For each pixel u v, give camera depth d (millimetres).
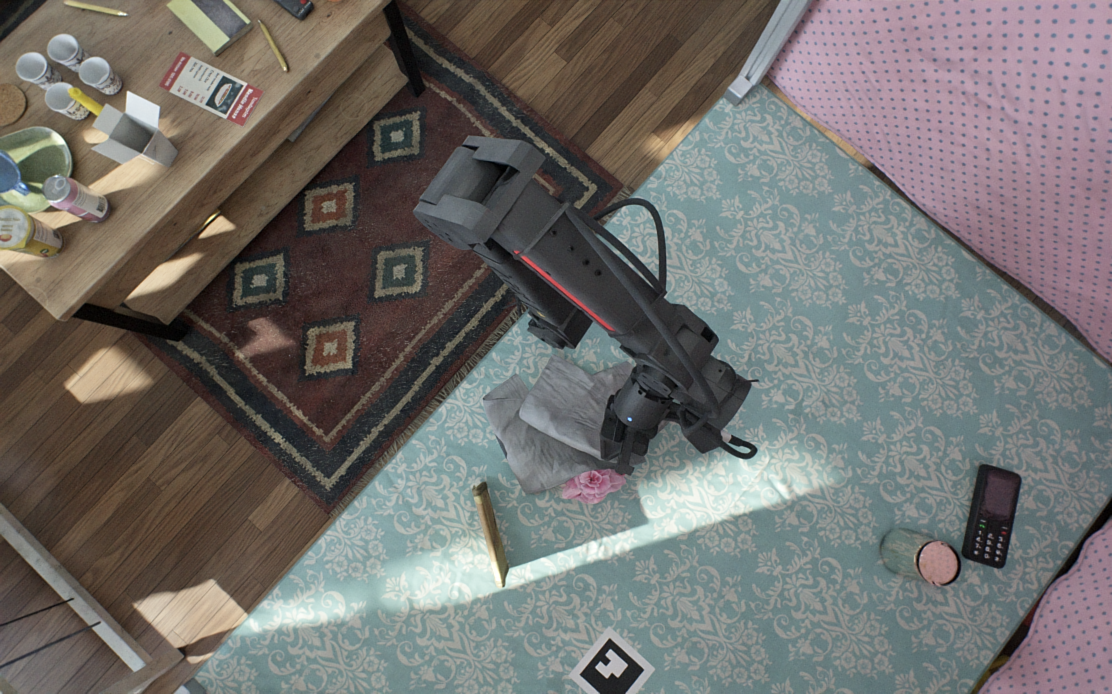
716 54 1830
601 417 833
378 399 1661
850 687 804
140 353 1670
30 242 1169
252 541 1609
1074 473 849
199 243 1610
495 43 1818
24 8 1793
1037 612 820
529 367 852
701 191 893
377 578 809
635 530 825
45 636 1566
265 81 1318
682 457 840
